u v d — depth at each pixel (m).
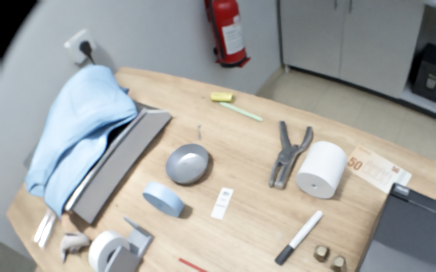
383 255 0.395
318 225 0.579
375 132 1.882
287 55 2.003
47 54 0.563
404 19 1.370
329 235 0.569
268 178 0.630
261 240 0.566
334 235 0.568
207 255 0.552
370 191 0.612
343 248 0.556
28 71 0.524
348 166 0.640
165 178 0.636
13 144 0.573
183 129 0.705
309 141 0.668
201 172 0.606
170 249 0.557
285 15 1.692
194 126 0.708
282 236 0.569
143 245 0.544
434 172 0.634
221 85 1.581
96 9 0.646
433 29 1.702
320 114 1.959
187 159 0.656
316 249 0.529
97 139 0.551
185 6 1.022
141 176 0.641
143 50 0.954
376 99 2.035
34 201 0.618
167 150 0.675
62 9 0.522
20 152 0.611
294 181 0.625
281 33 1.908
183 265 0.542
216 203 0.603
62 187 0.482
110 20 0.728
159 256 0.550
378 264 0.392
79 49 0.645
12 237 0.652
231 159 0.655
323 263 0.543
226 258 0.549
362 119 1.937
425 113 1.957
